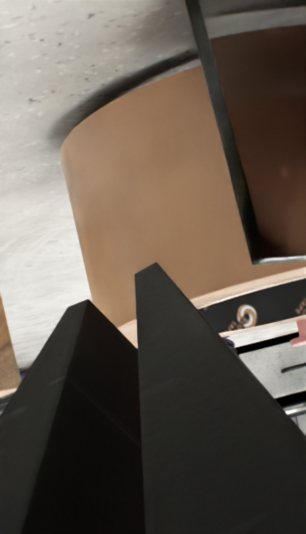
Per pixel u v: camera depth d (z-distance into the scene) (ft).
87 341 0.230
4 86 0.857
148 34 0.826
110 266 0.925
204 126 0.867
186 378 0.196
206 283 0.858
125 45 0.836
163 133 0.880
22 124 0.958
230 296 0.888
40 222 1.326
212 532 0.164
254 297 1.124
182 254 0.869
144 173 0.889
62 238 1.442
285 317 1.122
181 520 0.170
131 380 0.240
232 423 0.180
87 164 0.939
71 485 0.208
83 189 0.951
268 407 0.178
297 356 9.868
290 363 9.855
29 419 0.214
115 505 0.218
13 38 0.770
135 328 0.949
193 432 0.184
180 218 0.871
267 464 0.169
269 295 1.125
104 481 0.218
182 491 0.175
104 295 0.941
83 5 0.744
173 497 0.175
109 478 0.220
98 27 0.789
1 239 1.361
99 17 0.772
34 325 2.129
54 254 1.528
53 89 0.892
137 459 0.231
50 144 1.034
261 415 0.178
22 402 0.220
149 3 0.769
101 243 0.933
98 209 0.932
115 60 0.863
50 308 1.976
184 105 0.874
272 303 1.124
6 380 1.298
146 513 0.176
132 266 0.901
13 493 0.200
